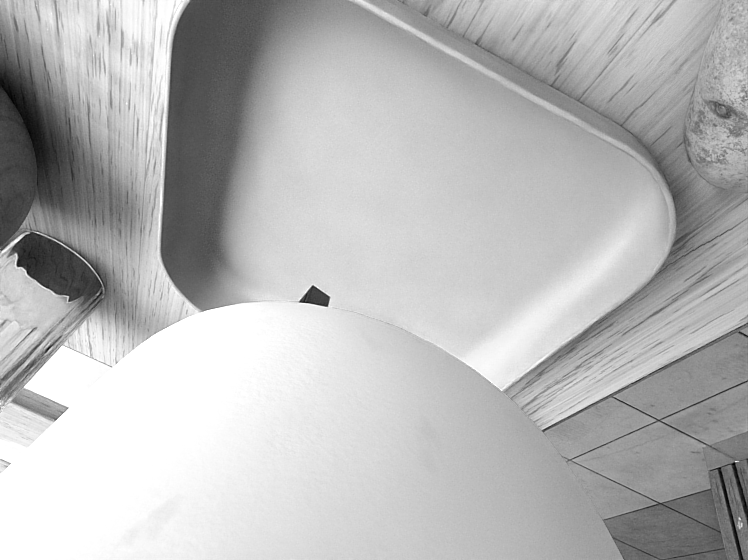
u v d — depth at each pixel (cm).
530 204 17.8
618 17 13.3
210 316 5.4
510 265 20.1
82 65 18.9
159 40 17.3
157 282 28.2
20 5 17.7
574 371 24.3
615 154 15.6
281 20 15.4
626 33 13.5
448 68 15.1
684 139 13.7
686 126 13.4
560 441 163.8
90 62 18.7
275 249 23.1
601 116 13.9
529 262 19.7
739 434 137.0
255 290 25.6
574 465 172.3
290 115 17.7
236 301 25.4
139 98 19.3
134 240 25.9
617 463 164.2
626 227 17.2
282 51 16.1
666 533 190.7
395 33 14.8
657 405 137.6
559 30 13.9
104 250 27.3
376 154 18.0
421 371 5.0
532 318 21.5
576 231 18.1
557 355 23.7
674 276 18.8
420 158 17.6
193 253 24.0
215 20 15.5
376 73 15.8
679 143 15.2
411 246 20.7
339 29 15.1
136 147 21.2
